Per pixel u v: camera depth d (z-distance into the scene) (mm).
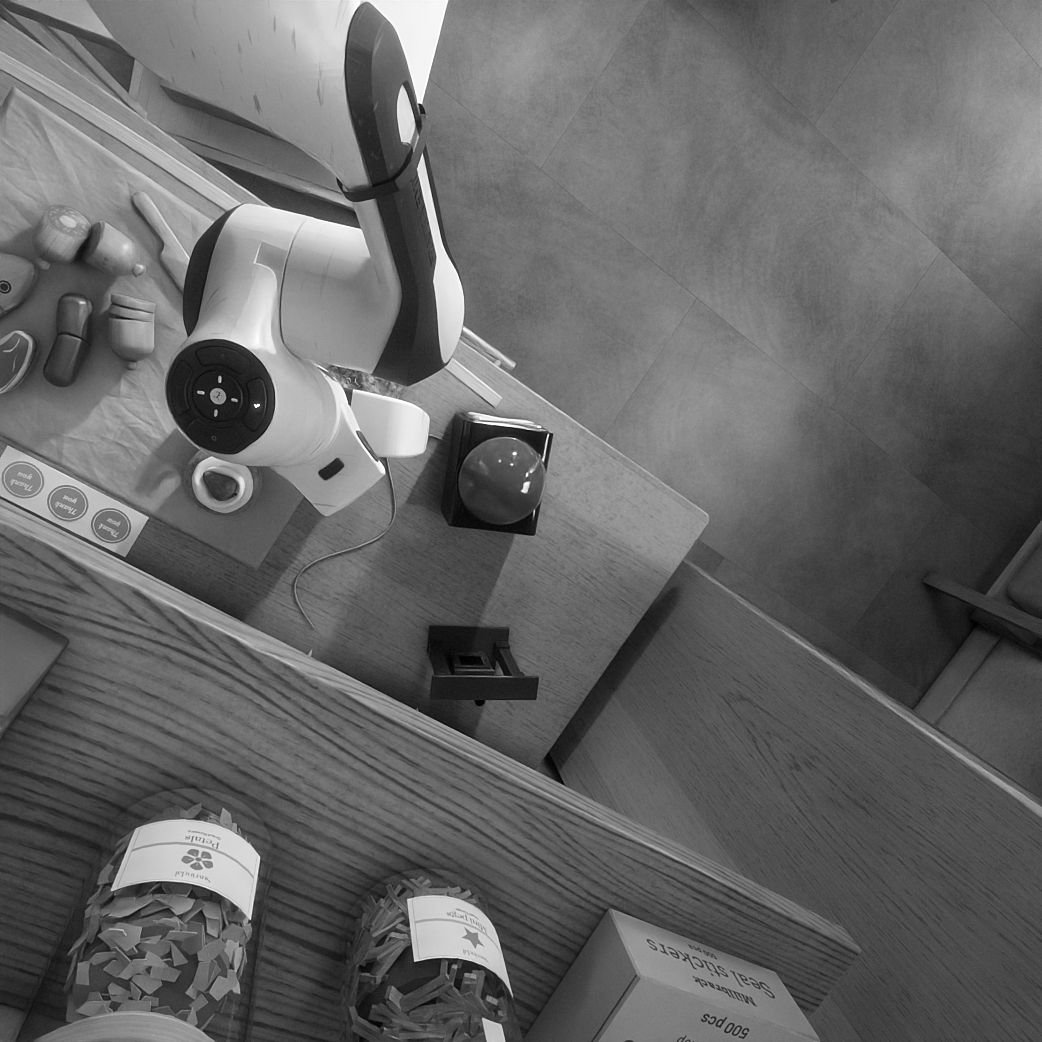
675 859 448
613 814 449
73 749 356
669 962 427
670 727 934
